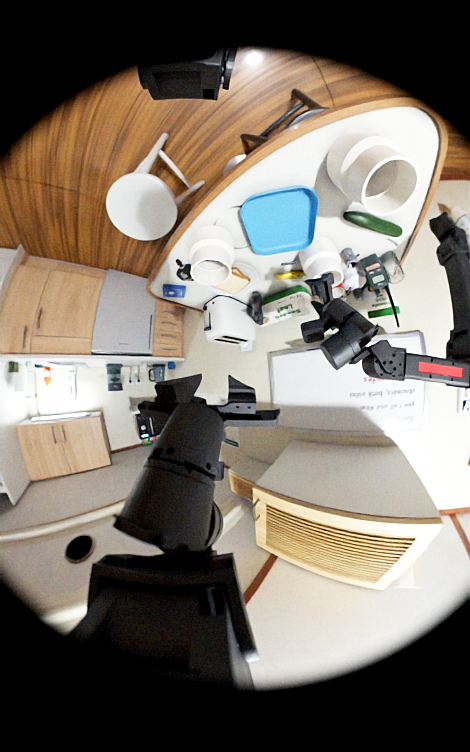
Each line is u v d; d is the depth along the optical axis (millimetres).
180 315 1390
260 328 796
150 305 1074
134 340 960
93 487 484
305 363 623
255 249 299
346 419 491
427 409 255
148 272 984
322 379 571
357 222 152
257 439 816
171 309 1299
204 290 502
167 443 77
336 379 529
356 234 202
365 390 444
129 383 1295
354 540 143
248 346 814
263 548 317
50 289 371
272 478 390
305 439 623
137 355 1073
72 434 595
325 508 220
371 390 427
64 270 444
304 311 504
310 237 244
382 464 284
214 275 319
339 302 217
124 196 166
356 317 187
